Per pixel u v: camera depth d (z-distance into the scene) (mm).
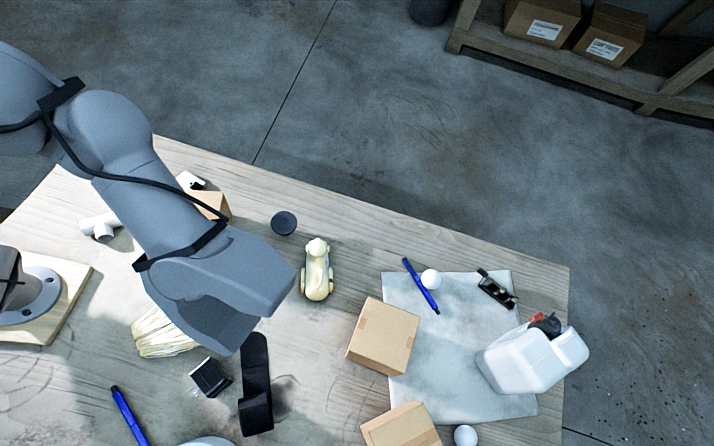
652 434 1598
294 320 776
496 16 2368
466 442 682
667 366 1728
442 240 895
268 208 874
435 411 735
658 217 2083
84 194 832
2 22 2070
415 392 745
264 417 641
